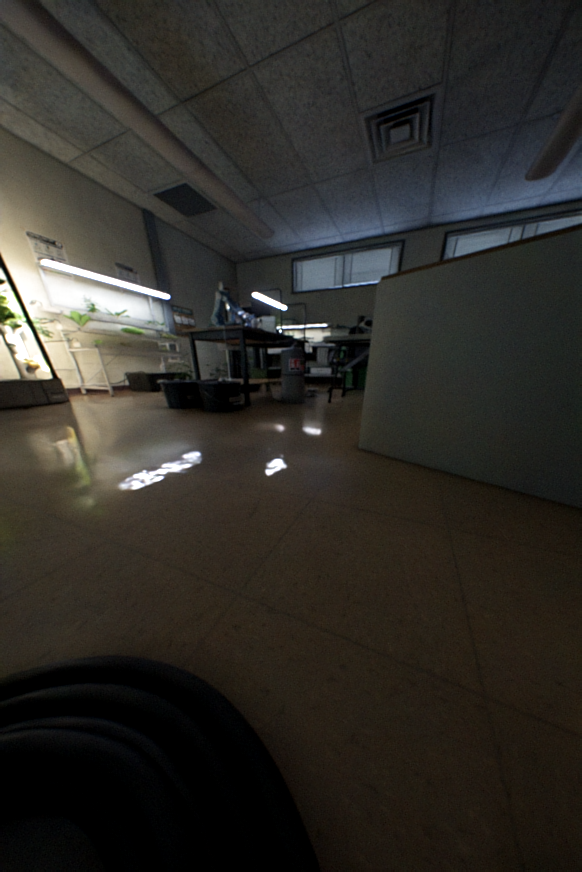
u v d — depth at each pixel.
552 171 2.155
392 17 1.432
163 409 1.925
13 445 1.049
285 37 1.521
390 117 2.179
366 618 0.334
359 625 0.325
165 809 0.161
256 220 2.907
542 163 2.062
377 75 1.717
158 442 1.097
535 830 0.182
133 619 0.332
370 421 0.947
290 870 0.148
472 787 0.200
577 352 0.529
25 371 2.113
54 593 0.369
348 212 3.247
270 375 2.828
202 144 2.258
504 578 0.398
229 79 1.743
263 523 0.535
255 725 0.234
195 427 1.367
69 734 0.195
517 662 0.285
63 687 0.235
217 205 3.112
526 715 0.242
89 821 0.169
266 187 2.798
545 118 2.008
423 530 0.514
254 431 1.288
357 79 1.742
